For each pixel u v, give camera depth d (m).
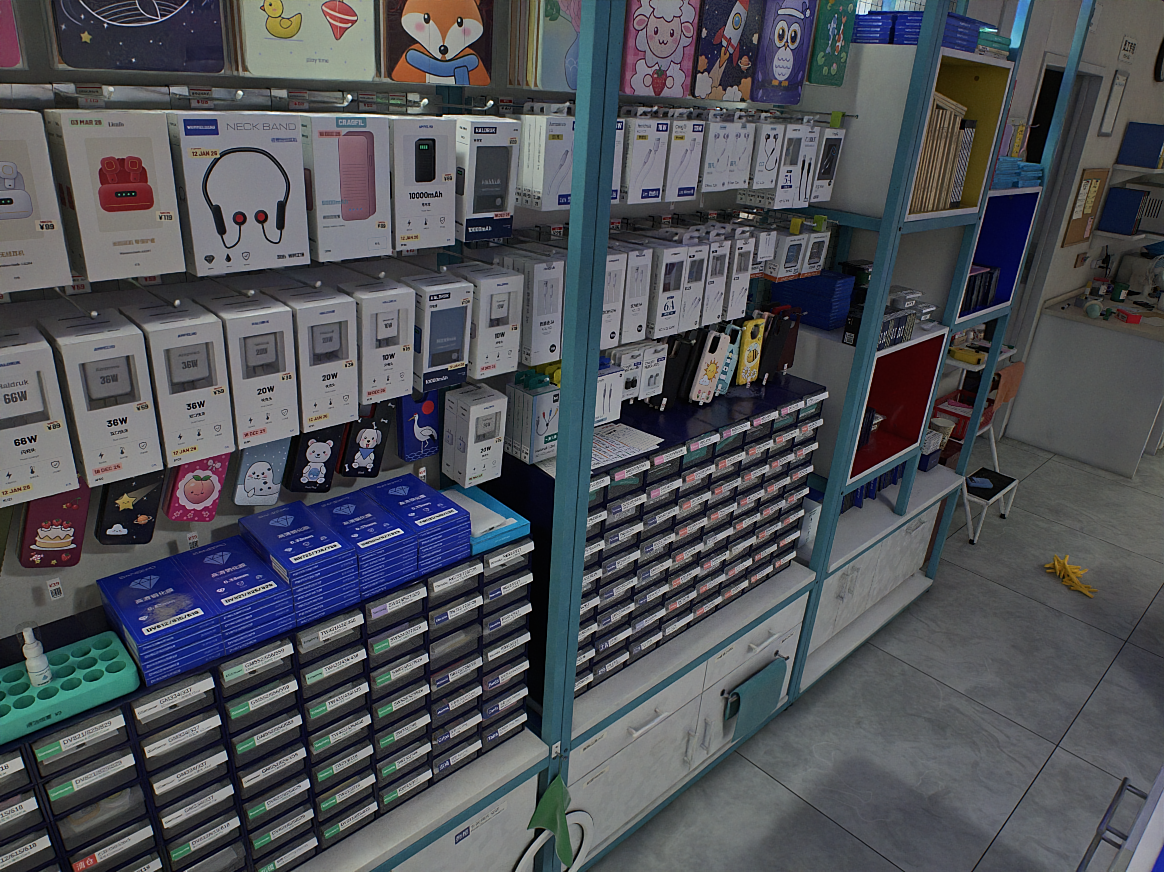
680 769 2.139
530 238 1.604
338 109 1.243
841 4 1.757
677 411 1.863
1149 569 3.464
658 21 1.407
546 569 1.600
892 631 2.948
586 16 1.090
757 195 1.826
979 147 2.169
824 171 1.901
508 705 1.623
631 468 1.597
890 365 2.521
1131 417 4.268
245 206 0.991
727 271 1.803
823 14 1.725
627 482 1.636
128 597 1.107
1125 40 3.947
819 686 2.648
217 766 1.187
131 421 0.970
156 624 1.059
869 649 2.843
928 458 2.951
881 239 1.919
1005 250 2.645
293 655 1.187
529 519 1.600
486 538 1.402
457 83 1.197
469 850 1.581
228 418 1.058
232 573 1.177
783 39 1.663
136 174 0.891
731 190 2.036
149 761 1.101
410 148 1.119
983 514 3.503
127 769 1.085
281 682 1.262
